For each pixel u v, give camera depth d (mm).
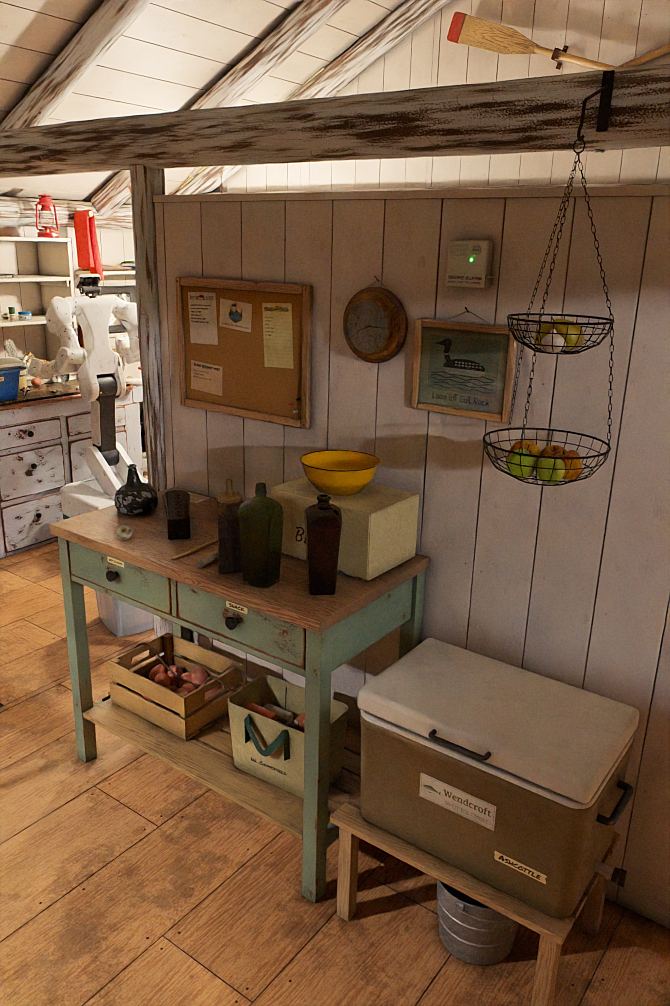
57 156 2836
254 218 2438
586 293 1899
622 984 2013
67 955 2055
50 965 2025
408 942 2119
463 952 2053
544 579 2149
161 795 2655
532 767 1717
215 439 2777
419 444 2282
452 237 2068
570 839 1713
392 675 2040
